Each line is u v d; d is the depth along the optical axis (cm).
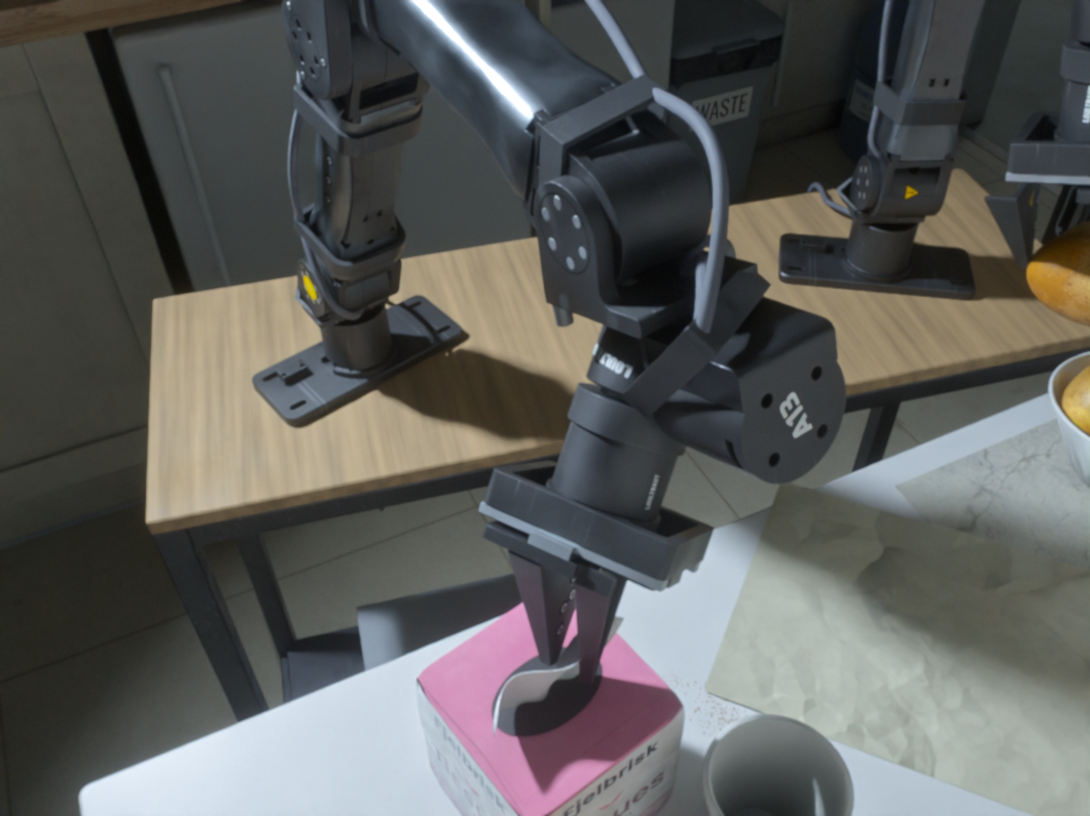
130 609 163.6
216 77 129.2
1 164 127.2
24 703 151.8
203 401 89.2
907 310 96.8
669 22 186.3
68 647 158.7
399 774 66.8
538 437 85.4
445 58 48.5
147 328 150.5
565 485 48.7
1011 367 94.1
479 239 164.6
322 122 64.5
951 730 68.3
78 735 147.9
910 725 68.6
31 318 142.2
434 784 66.2
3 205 130.6
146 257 143.1
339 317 83.0
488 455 84.1
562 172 43.4
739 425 40.4
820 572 77.8
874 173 89.9
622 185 41.8
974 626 74.0
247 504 80.8
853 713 69.3
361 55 57.9
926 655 72.4
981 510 81.7
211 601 87.9
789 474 42.7
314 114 64.7
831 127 270.0
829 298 98.3
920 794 65.2
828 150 262.4
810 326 41.4
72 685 153.9
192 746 68.4
